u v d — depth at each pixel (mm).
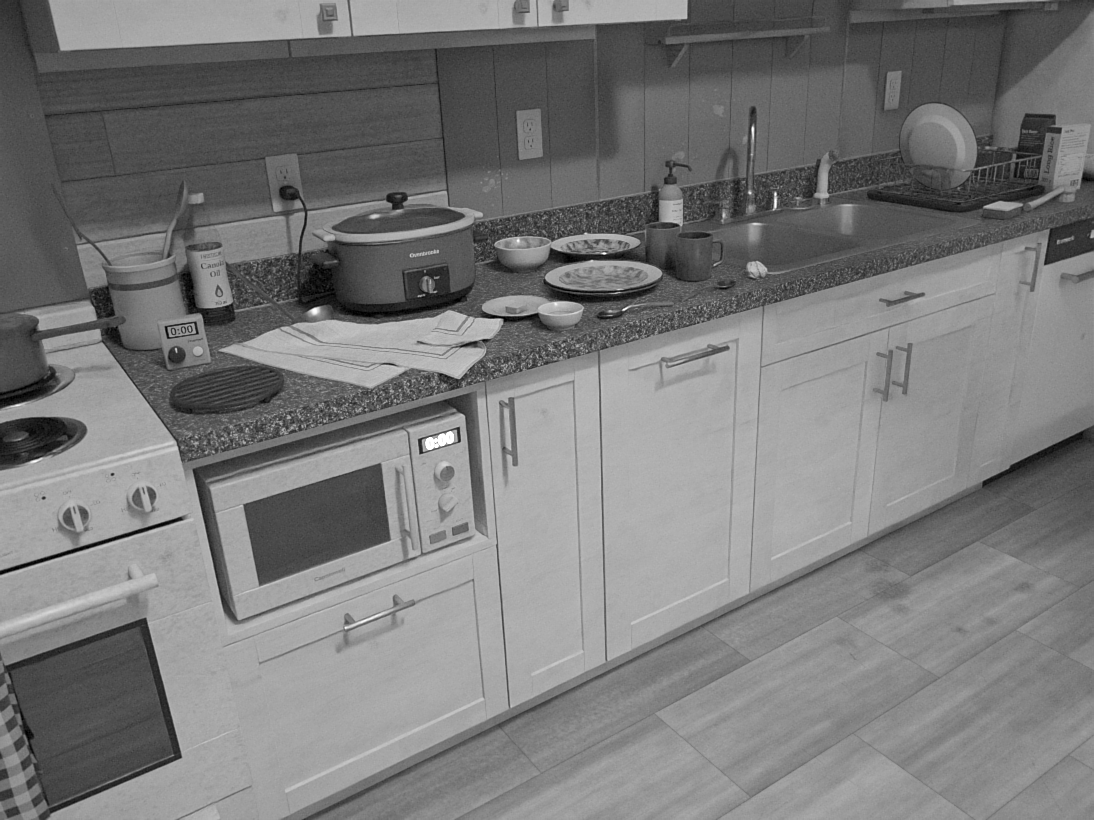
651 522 2060
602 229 2448
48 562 1287
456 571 1782
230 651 1562
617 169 2433
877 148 2980
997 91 3240
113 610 1358
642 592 2115
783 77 2660
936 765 1919
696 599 2220
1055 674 2160
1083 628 2312
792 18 2512
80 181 1757
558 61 2237
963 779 1881
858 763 1933
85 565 1315
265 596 1576
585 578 1986
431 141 2127
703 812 1832
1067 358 2890
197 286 1844
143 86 1764
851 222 2753
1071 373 2934
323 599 1636
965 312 2489
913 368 2447
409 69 2045
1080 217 2602
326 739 1741
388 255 1821
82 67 1686
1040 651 2238
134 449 1332
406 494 1625
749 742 2001
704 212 2631
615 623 2084
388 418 1689
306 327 1729
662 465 2024
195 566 1408
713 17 2456
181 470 1364
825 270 2080
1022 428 2865
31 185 1707
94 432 1396
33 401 1523
